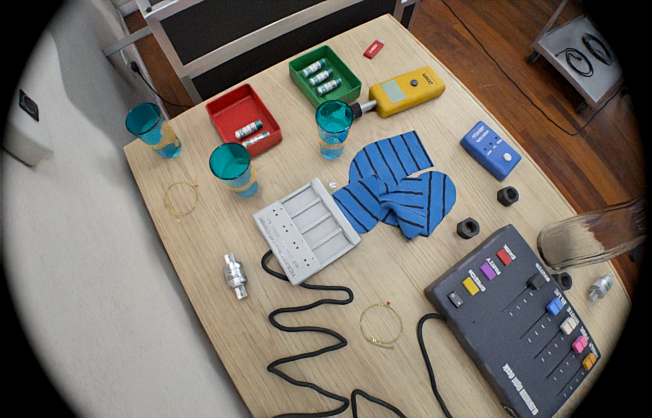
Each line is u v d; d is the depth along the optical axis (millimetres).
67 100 393
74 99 421
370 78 547
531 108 1458
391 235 447
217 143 497
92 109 482
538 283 370
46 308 179
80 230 277
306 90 505
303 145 497
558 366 344
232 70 556
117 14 1566
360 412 366
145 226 450
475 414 363
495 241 403
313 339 397
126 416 191
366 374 382
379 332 401
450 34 1623
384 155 490
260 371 382
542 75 1543
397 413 360
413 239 445
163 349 301
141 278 347
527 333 360
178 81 1480
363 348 393
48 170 269
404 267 431
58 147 310
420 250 440
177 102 1434
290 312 408
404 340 397
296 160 488
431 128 512
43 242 213
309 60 541
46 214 234
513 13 1723
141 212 466
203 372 352
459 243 444
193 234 443
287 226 419
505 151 472
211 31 459
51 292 193
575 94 1507
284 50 592
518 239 404
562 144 1388
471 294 376
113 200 389
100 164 406
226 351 389
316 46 573
